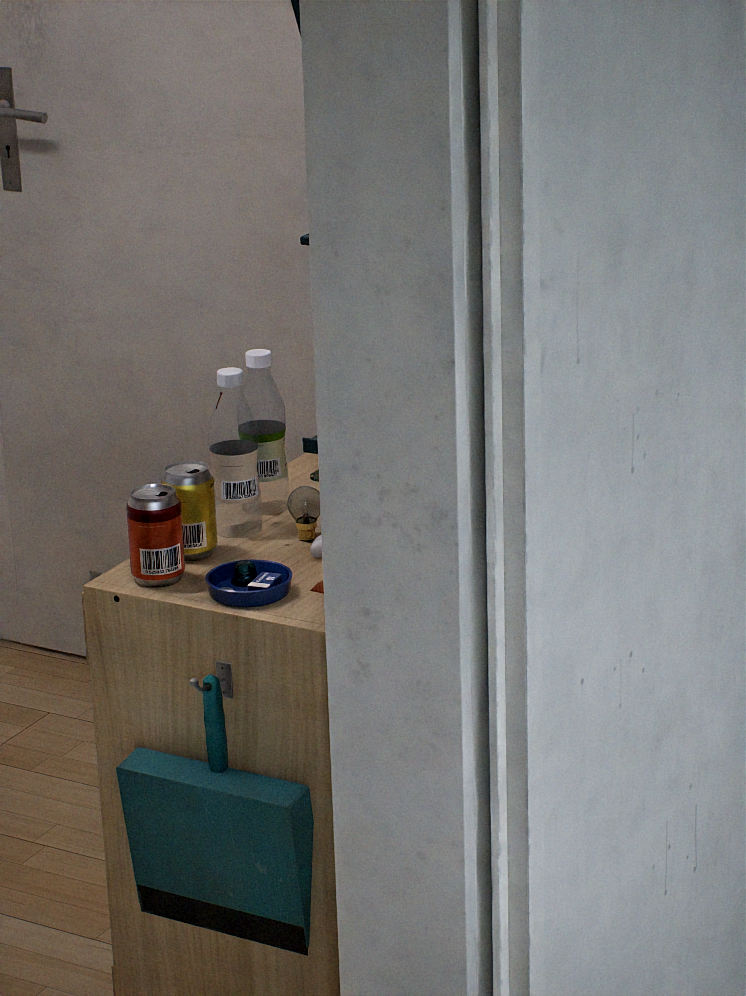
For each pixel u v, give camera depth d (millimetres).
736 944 3017
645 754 2717
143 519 2770
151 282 4022
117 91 3929
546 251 2343
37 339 4187
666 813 2788
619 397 2514
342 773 2586
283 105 3779
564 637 2516
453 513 2404
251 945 2875
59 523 4302
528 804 2519
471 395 2388
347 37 2286
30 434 4267
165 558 2789
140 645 2806
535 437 2389
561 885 2615
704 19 2506
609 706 2626
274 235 3868
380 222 2335
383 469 2429
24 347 4207
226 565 2811
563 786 2576
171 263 3989
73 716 4149
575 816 2611
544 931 2604
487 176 2287
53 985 3307
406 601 2468
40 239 4111
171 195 3944
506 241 2315
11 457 4307
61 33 3947
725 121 2585
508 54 2248
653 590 2657
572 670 2544
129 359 4100
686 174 2538
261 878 2763
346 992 2687
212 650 2754
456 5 2236
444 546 2422
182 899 2849
